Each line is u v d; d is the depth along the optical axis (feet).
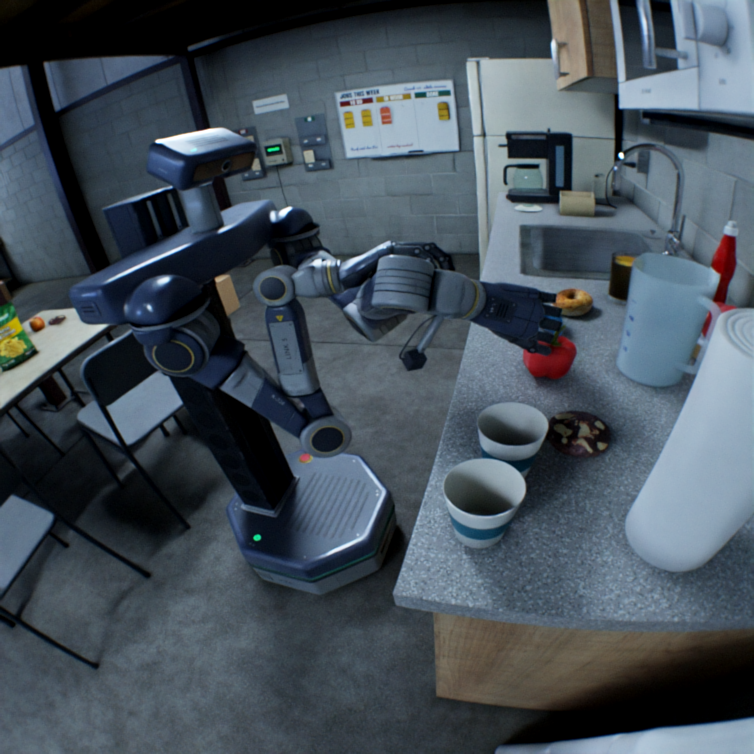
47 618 3.852
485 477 1.426
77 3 3.983
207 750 2.651
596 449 1.651
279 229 2.842
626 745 0.663
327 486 4.412
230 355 2.130
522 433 1.651
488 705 2.892
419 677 3.232
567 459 1.682
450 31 7.909
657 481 1.128
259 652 3.584
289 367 2.285
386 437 6.072
